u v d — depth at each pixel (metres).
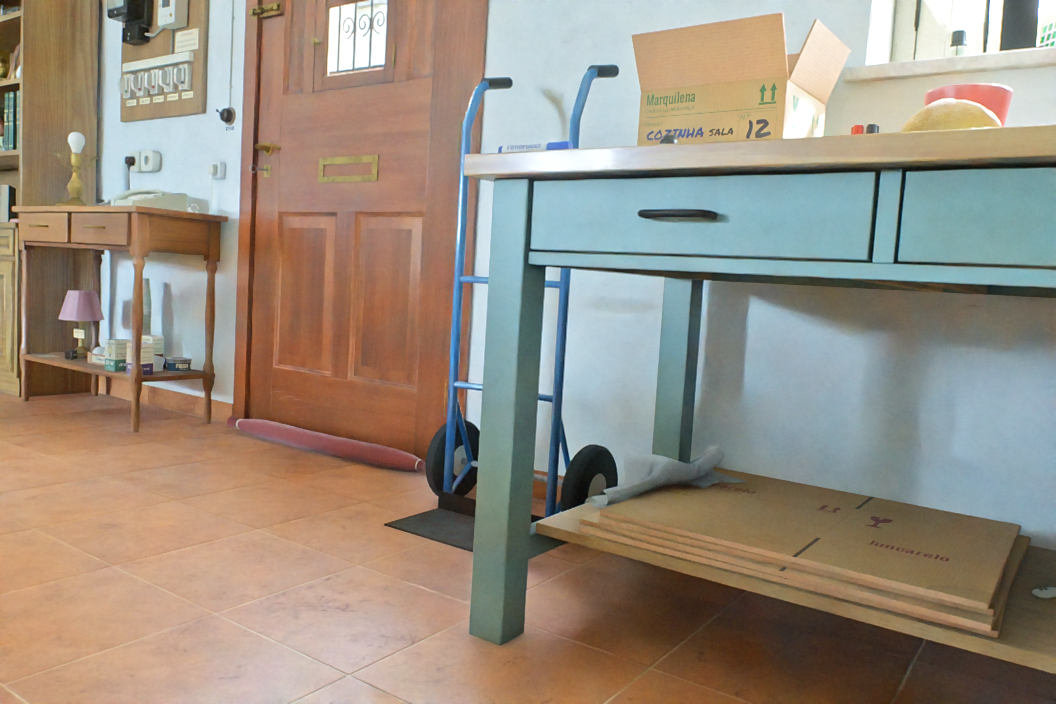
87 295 3.277
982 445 1.652
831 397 1.819
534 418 1.362
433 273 2.480
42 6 3.310
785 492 1.581
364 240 2.655
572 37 2.173
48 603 1.405
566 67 2.187
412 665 1.260
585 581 1.664
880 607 1.114
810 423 1.847
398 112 2.542
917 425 1.720
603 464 1.977
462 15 2.385
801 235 1.052
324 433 2.785
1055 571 1.322
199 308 3.176
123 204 2.952
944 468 1.693
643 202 1.179
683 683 1.255
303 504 2.087
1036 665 1.000
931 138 0.923
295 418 2.869
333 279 2.752
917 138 0.931
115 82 3.472
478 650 1.325
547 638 1.385
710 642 1.409
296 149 2.822
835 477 1.819
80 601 1.420
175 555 1.672
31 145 3.325
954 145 0.910
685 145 1.093
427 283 2.495
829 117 1.803
